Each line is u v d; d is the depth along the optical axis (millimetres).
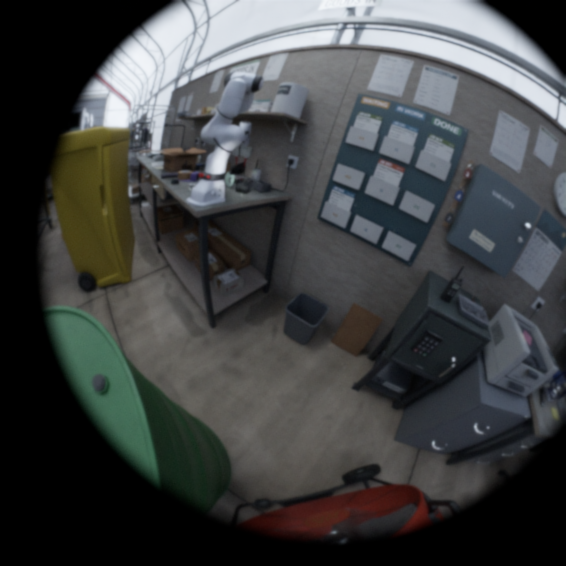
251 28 1252
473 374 610
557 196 467
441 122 730
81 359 96
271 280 1672
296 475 489
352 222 1156
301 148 1162
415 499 210
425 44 752
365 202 1081
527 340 531
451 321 666
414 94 738
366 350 1417
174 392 640
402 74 710
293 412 847
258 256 1661
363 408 967
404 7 601
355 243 1196
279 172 1298
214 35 1516
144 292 1073
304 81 976
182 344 931
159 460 77
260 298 1591
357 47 724
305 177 1216
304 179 1224
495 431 407
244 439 599
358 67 798
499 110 530
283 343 1283
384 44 897
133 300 953
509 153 593
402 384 1013
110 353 156
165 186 869
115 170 713
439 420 582
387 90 792
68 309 124
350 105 924
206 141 705
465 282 927
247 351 1119
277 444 636
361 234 1133
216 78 1308
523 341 450
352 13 656
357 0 535
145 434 92
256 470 457
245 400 815
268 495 341
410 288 1108
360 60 771
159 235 1523
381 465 594
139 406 123
